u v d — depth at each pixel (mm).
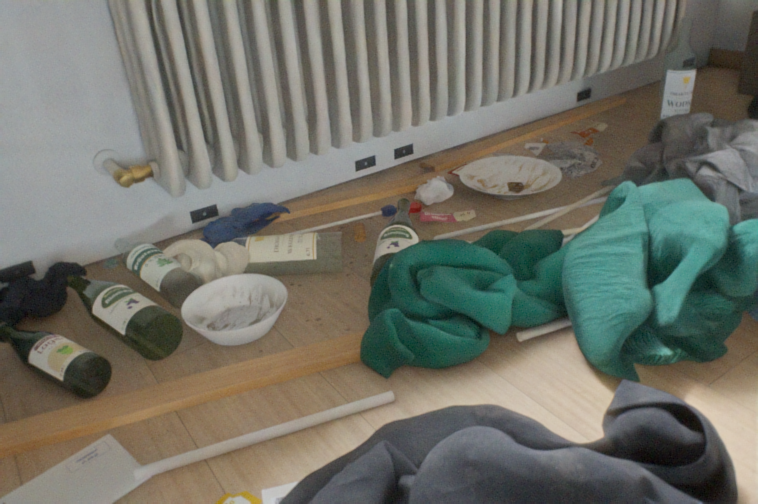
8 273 1181
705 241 841
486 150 1630
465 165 1566
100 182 1218
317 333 1006
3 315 1061
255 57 1169
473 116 1703
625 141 1648
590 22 1614
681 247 872
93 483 767
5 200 1137
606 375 875
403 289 940
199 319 1016
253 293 1068
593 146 1633
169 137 1082
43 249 1203
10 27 1048
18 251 1179
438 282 908
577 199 1367
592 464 562
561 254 974
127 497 748
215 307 1052
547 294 972
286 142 1272
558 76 1612
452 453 592
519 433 730
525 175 1460
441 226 1300
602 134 1705
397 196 1444
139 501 741
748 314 973
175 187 1125
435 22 1325
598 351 847
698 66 2218
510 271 1005
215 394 881
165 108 1062
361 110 1292
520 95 1544
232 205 1394
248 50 1172
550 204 1354
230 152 1154
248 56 1178
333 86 1271
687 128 1329
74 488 762
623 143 1637
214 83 1093
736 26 2136
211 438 822
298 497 700
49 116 1128
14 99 1088
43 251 1204
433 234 1271
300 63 1239
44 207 1178
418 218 1339
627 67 1998
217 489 749
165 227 1325
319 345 953
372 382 896
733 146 1220
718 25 2183
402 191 1452
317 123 1249
